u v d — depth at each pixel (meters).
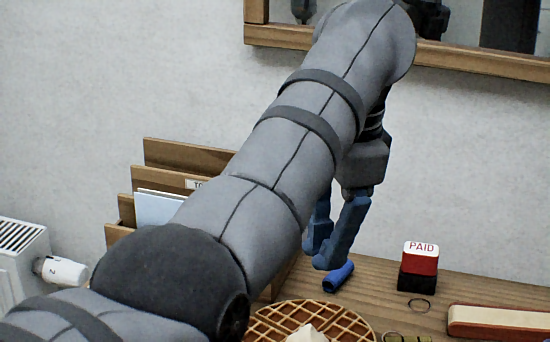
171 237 0.437
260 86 1.041
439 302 1.004
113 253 0.439
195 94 1.080
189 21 1.029
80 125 1.174
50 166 1.234
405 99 0.982
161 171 1.066
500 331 0.921
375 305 0.999
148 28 1.055
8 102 1.202
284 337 0.920
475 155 0.985
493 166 0.984
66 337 0.343
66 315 0.358
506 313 0.945
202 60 1.051
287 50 1.003
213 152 1.076
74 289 0.417
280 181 0.526
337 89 0.590
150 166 1.124
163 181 1.072
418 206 1.048
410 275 1.011
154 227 0.452
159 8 1.035
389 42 0.651
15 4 1.109
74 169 1.220
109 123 1.153
